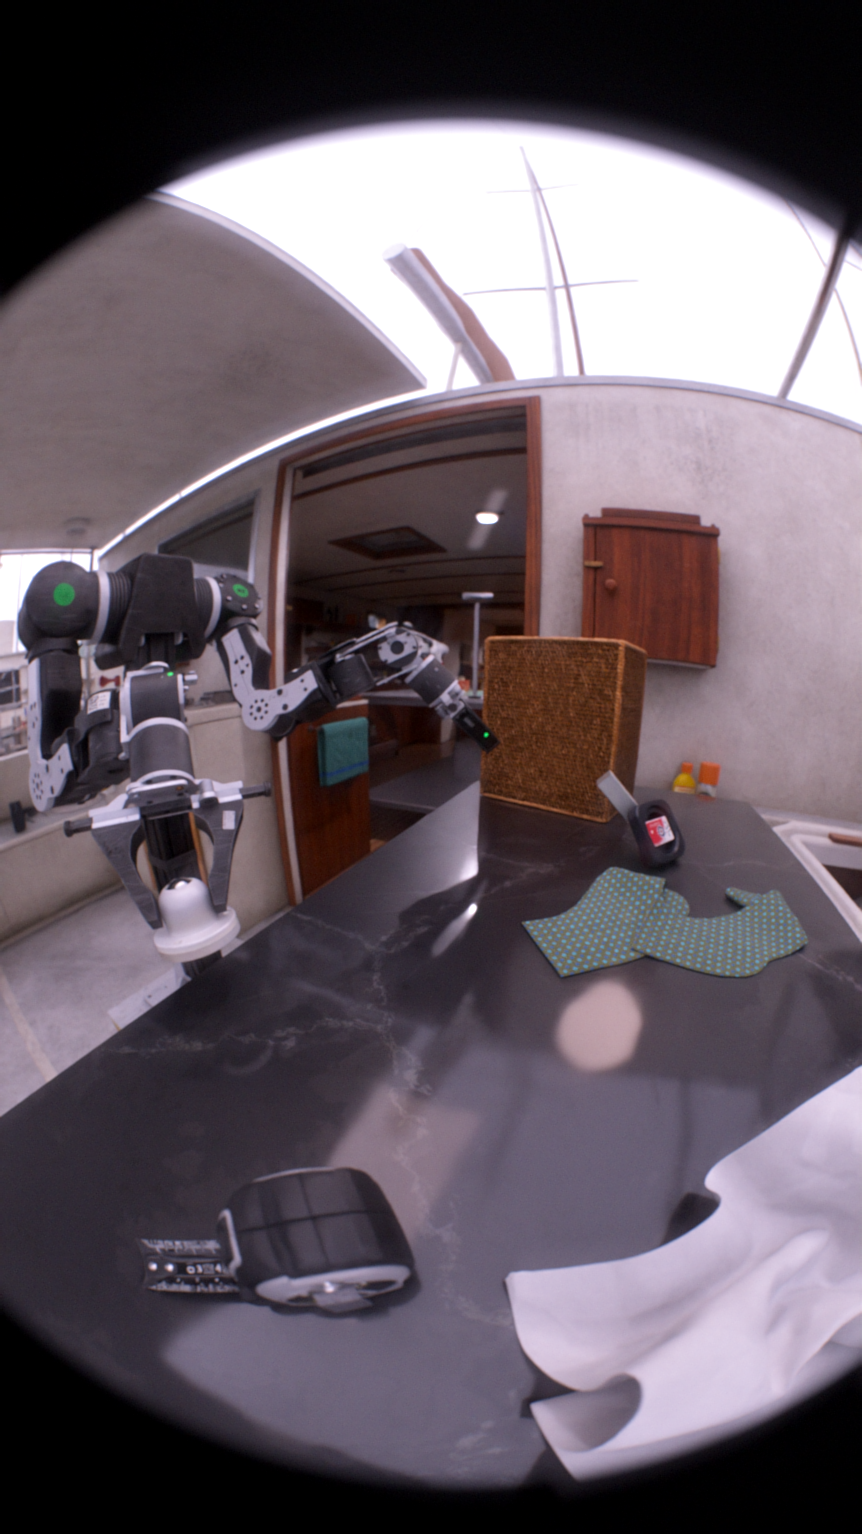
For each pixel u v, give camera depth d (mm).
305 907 421
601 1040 261
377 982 320
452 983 324
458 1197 153
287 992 297
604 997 304
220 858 274
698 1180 144
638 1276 84
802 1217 91
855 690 844
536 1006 298
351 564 3292
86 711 297
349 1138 183
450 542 2734
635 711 737
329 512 2027
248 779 1582
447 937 385
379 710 4755
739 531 857
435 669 575
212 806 288
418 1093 220
